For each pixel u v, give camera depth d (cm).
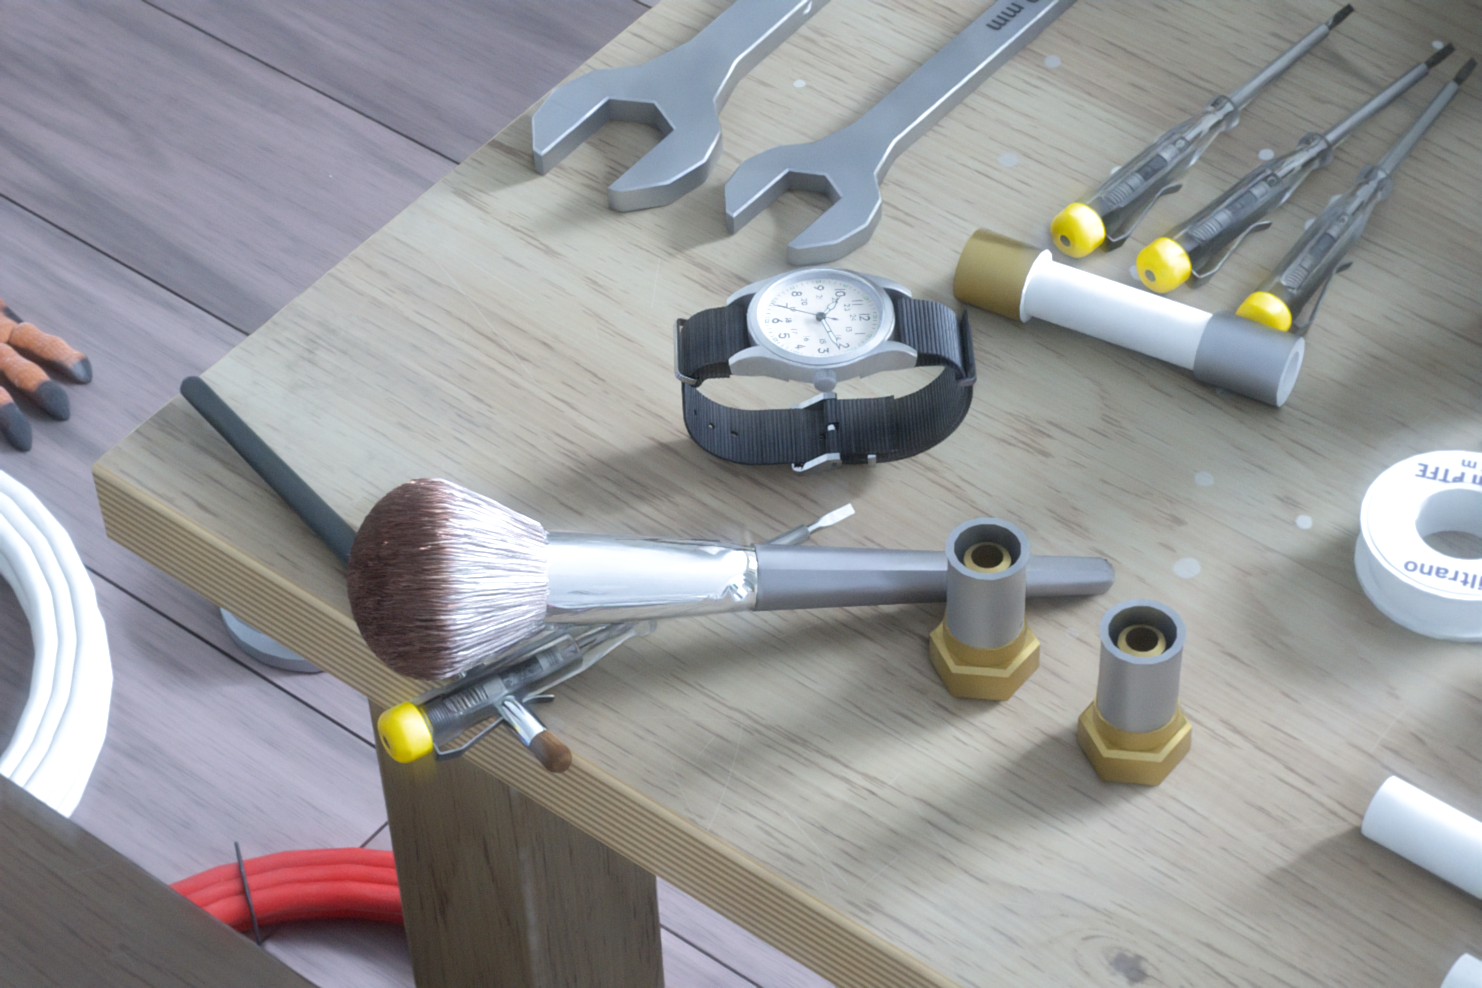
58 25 244.2
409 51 241.1
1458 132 102.2
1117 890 83.8
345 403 95.8
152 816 195.8
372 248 100.1
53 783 192.3
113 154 234.6
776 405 95.3
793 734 87.4
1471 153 101.6
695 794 86.2
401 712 86.3
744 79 104.8
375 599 85.3
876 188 100.1
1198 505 92.3
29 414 217.9
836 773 86.5
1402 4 106.3
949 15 106.6
